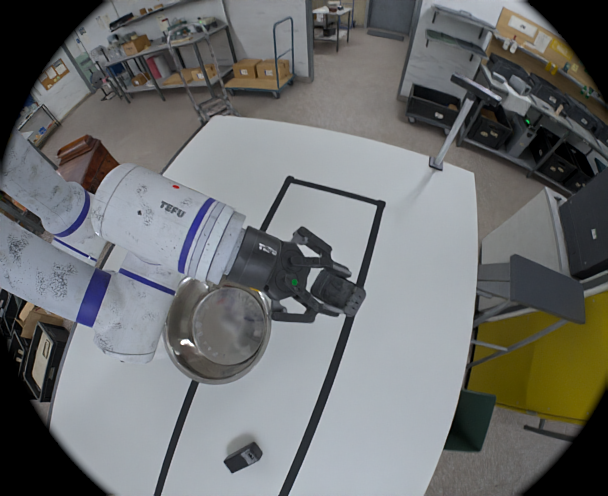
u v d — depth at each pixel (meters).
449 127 2.021
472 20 1.091
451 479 0.879
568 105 1.287
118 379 0.490
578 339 0.505
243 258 0.237
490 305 1.199
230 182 0.788
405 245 0.665
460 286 0.603
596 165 1.518
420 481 0.374
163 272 0.284
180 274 0.320
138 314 0.247
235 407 0.481
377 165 0.807
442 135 2.171
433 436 0.430
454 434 0.801
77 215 0.389
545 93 1.281
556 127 1.669
